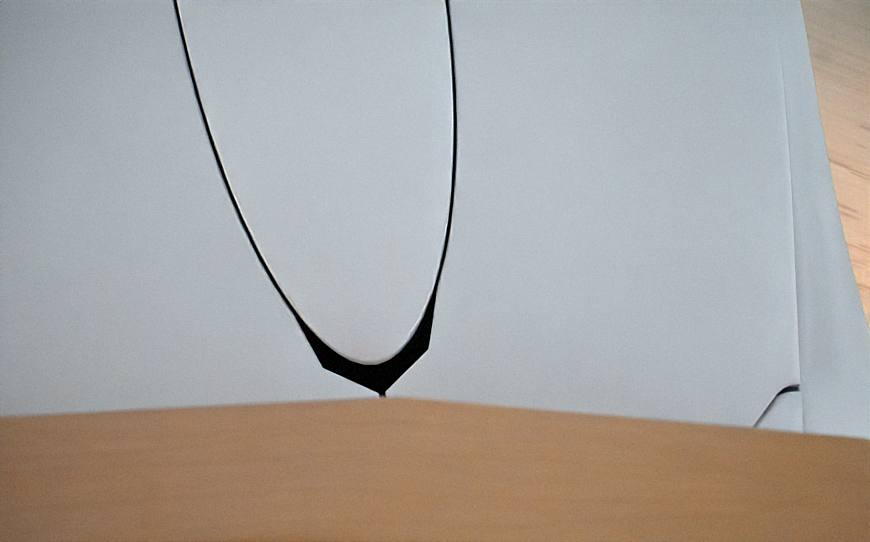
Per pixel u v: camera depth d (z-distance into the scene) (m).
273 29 0.107
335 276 0.102
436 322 0.101
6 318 0.104
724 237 0.105
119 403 0.101
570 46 0.107
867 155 0.494
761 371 0.103
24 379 0.103
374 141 0.104
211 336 0.102
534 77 0.106
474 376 0.100
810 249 0.108
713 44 0.109
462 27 0.107
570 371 0.101
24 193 0.106
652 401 0.101
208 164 0.105
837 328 0.107
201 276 0.103
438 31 0.107
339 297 0.101
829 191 0.111
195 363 0.101
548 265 0.102
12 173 0.106
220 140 0.105
